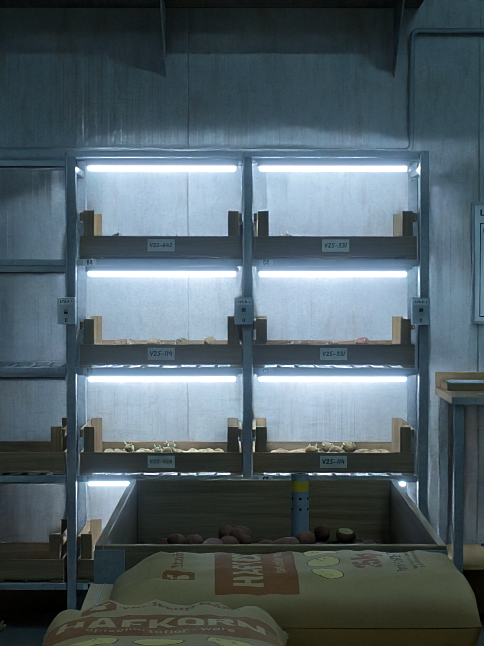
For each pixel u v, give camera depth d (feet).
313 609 9.686
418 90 21.258
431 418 21.384
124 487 21.395
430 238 21.315
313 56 21.240
